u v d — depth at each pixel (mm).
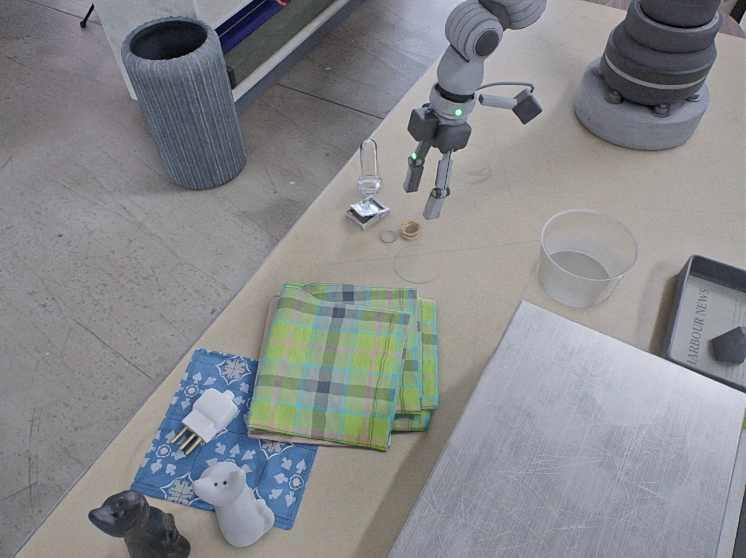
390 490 519
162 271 1851
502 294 647
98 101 2402
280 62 2435
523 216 718
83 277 1842
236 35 2348
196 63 1716
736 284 641
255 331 623
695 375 483
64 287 1819
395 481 524
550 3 1029
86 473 532
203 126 1872
